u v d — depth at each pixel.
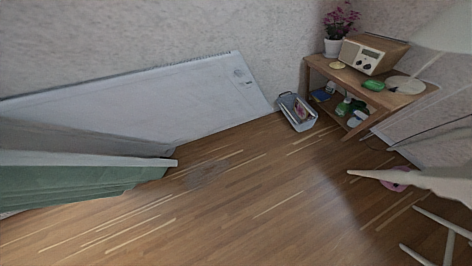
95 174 0.503
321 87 1.019
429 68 0.442
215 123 0.783
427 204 0.604
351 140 0.872
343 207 0.617
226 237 0.569
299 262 0.503
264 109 0.890
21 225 0.651
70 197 0.536
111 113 0.462
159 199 0.693
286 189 0.687
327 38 0.612
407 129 0.653
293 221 0.592
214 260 0.522
